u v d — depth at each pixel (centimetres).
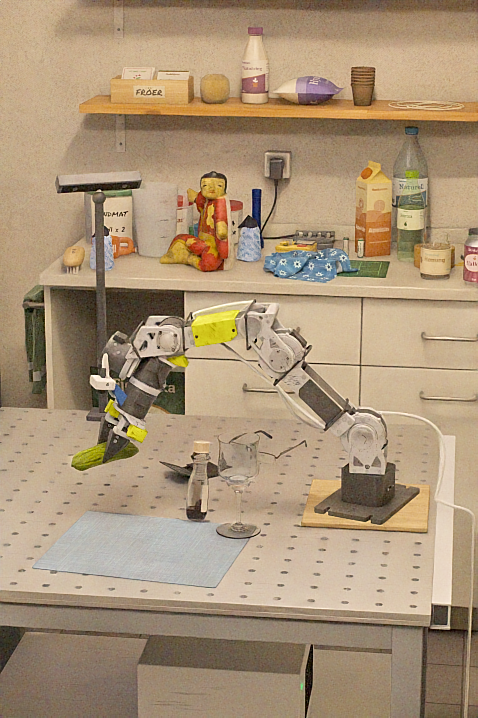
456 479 399.4
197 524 284.1
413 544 275.9
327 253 407.8
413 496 293.8
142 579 261.4
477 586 406.0
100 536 278.7
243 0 427.0
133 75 427.6
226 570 264.9
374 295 388.3
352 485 288.1
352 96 429.5
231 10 428.2
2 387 466.0
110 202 425.0
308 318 394.1
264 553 272.0
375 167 415.4
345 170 435.0
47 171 447.1
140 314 452.2
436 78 425.1
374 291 388.1
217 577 262.2
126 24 433.2
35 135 444.9
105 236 401.4
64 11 434.7
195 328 284.7
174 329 284.9
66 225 450.4
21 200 450.4
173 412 440.5
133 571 264.4
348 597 255.2
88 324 445.4
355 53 426.4
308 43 427.5
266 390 396.1
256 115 412.9
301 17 426.0
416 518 284.6
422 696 347.6
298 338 284.7
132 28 433.2
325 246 426.3
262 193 440.0
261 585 259.5
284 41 428.3
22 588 258.3
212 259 399.1
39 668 344.1
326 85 414.7
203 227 402.9
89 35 435.4
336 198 437.4
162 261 410.4
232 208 429.1
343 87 429.2
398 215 411.6
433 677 391.8
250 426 336.4
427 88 426.1
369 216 415.4
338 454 319.8
